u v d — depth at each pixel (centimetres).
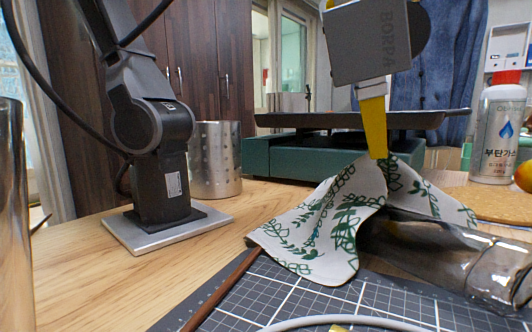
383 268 25.5
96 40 30.9
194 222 34.9
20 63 164.4
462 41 106.4
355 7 22.0
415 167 48.2
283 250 28.0
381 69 23.0
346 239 23.9
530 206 37.6
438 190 31.9
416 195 28.0
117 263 27.2
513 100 48.4
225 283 21.9
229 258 27.7
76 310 20.7
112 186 143.0
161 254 28.8
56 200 175.7
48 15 146.5
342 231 24.8
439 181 55.7
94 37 30.9
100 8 28.0
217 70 190.1
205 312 18.9
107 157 139.9
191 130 36.6
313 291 21.8
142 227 32.8
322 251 26.6
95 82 131.9
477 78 131.1
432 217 27.3
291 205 43.1
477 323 18.3
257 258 26.9
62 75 151.1
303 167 52.3
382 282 22.8
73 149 162.3
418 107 118.4
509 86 48.9
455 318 18.7
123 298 22.0
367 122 27.1
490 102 50.3
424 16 23.0
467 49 104.4
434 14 108.2
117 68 30.4
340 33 22.9
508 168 51.1
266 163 56.8
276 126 53.2
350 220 25.2
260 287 22.5
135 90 29.8
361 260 26.9
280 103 321.1
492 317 18.8
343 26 22.6
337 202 29.9
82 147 154.6
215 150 44.8
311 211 36.2
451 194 43.5
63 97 156.0
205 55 180.2
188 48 168.8
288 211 37.4
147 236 31.2
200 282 23.9
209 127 43.8
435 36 110.1
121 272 25.7
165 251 29.4
